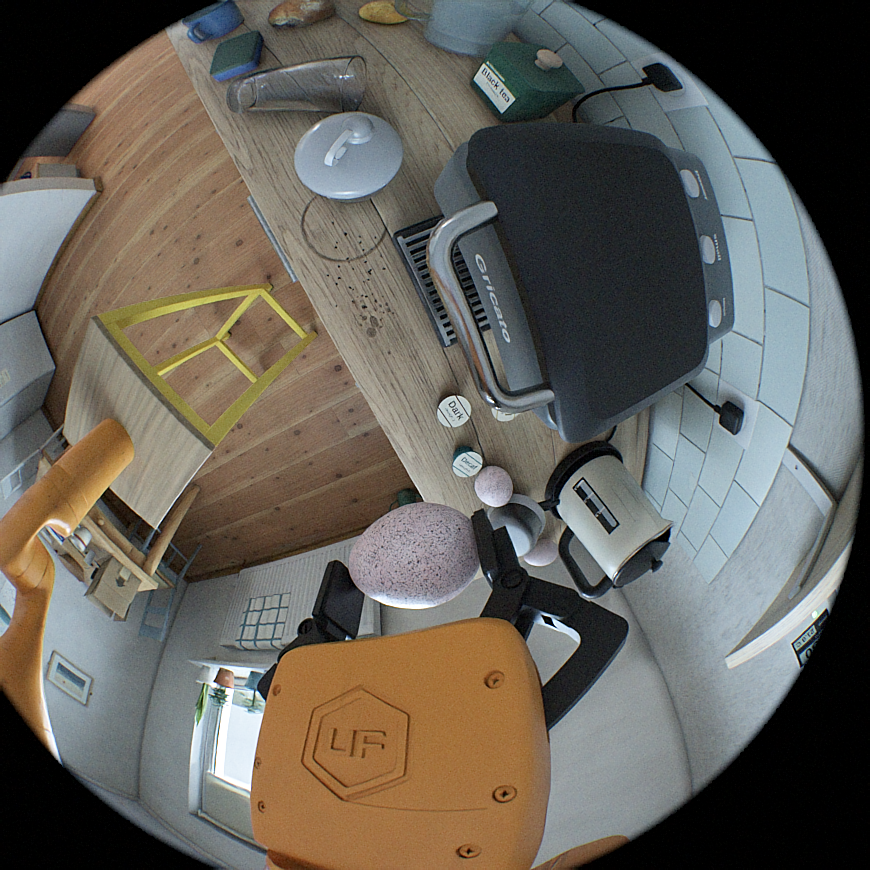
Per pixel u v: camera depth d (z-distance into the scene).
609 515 0.350
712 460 0.278
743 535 0.200
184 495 1.567
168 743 0.636
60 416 1.167
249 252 0.951
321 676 0.076
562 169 0.060
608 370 0.100
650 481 0.497
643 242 0.071
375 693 0.065
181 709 0.904
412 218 0.274
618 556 0.313
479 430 0.421
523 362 0.131
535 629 0.865
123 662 0.980
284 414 1.339
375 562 0.133
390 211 0.268
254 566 1.881
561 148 0.055
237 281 1.007
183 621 1.629
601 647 0.058
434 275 0.088
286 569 1.606
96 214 0.612
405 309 0.330
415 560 0.124
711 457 0.279
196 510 1.635
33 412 0.961
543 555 0.525
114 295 0.902
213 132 0.591
